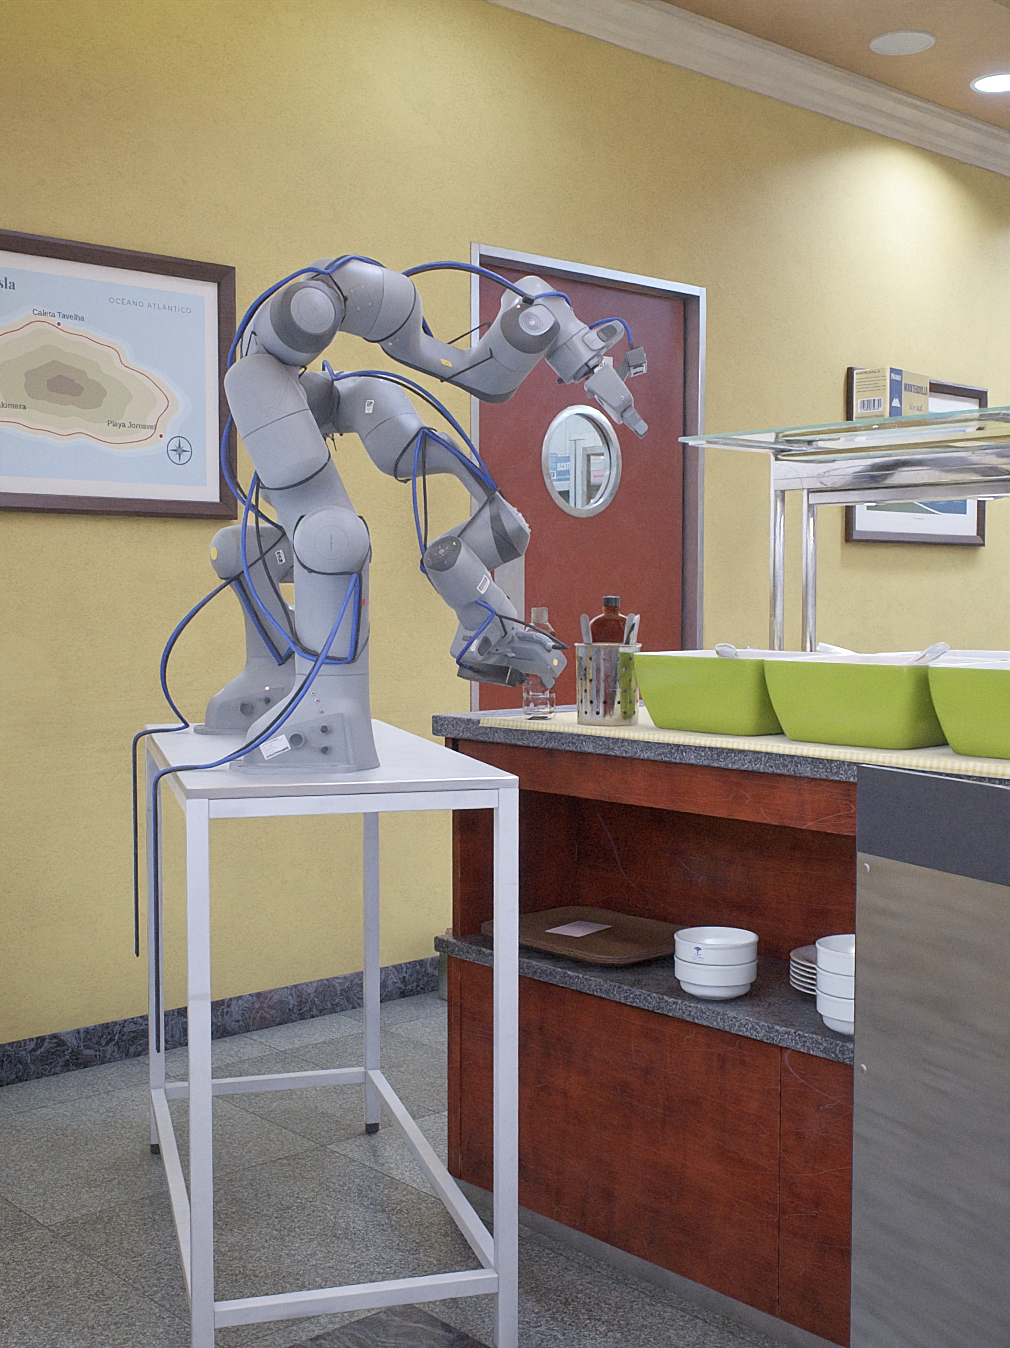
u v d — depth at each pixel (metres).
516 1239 2.249
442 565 2.498
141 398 3.672
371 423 2.649
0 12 3.414
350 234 4.064
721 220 5.039
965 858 1.256
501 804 2.206
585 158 4.620
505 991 2.223
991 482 2.888
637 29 4.702
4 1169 3.017
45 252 3.486
